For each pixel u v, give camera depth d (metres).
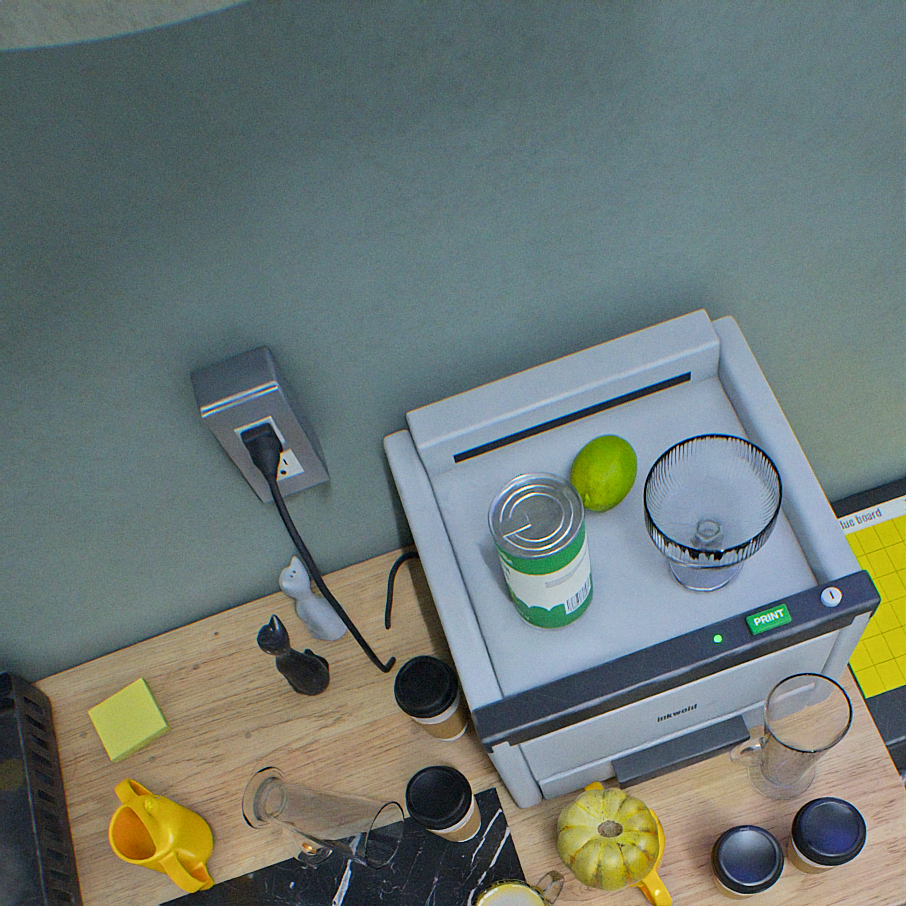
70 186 0.543
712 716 0.771
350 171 0.568
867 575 0.658
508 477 0.750
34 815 0.841
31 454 0.686
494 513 0.616
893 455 1.099
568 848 0.669
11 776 0.922
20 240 0.560
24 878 0.889
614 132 0.601
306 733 0.902
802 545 0.702
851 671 1.088
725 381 0.744
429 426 0.724
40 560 0.793
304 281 0.624
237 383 0.653
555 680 0.665
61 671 0.958
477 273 0.663
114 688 0.940
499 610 0.718
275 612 0.943
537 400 0.719
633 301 0.738
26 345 0.610
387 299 0.659
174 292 0.603
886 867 0.803
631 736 0.750
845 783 0.828
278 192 0.567
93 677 0.947
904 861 0.803
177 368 0.656
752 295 0.773
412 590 0.932
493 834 0.848
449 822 0.751
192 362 0.655
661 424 0.747
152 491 0.761
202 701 0.924
